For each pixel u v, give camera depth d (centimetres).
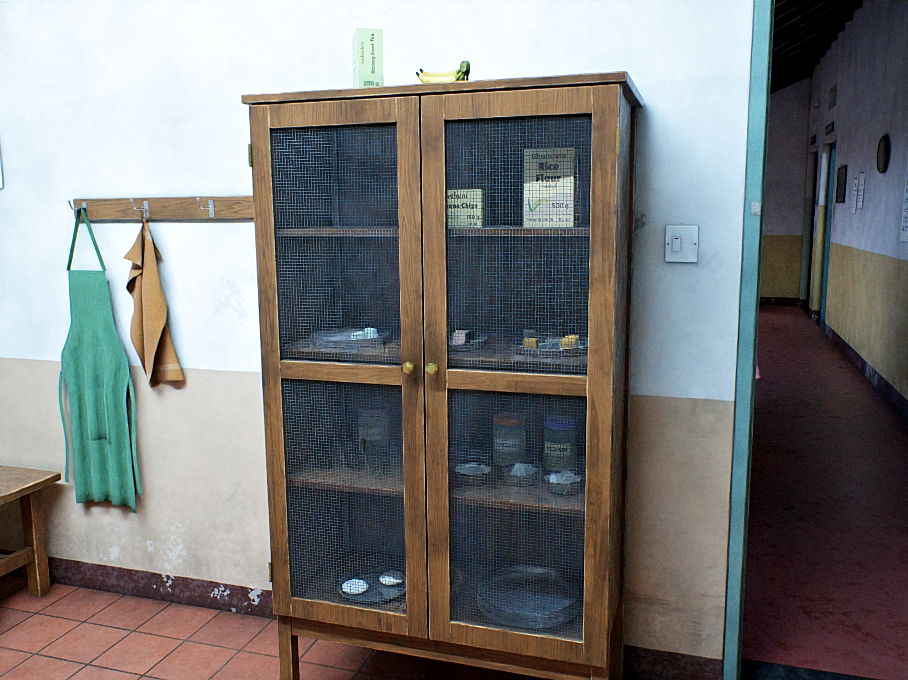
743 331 203.1
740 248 200.3
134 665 235.5
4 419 284.9
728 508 211.2
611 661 222.4
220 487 260.5
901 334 525.7
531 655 187.0
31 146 262.7
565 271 212.1
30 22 255.3
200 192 245.7
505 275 217.3
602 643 181.0
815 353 739.0
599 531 177.1
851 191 732.1
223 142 240.6
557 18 205.3
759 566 297.2
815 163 1066.2
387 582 218.3
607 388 171.6
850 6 719.0
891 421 499.1
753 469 408.8
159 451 265.9
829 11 682.8
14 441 285.0
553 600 203.2
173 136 245.6
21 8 255.6
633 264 207.2
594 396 172.8
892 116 577.8
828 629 252.1
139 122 248.6
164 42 241.5
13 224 270.0
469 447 228.1
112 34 246.7
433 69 217.3
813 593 275.9
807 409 531.2
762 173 196.3
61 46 253.1
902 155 542.9
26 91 259.9
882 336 581.3
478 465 202.4
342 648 243.7
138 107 247.9
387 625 197.8
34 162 263.4
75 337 265.2
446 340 181.4
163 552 272.0
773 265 1108.3
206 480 261.8
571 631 195.5
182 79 241.6
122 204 253.0
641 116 202.6
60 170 260.6
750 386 204.6
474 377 180.6
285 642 210.6
